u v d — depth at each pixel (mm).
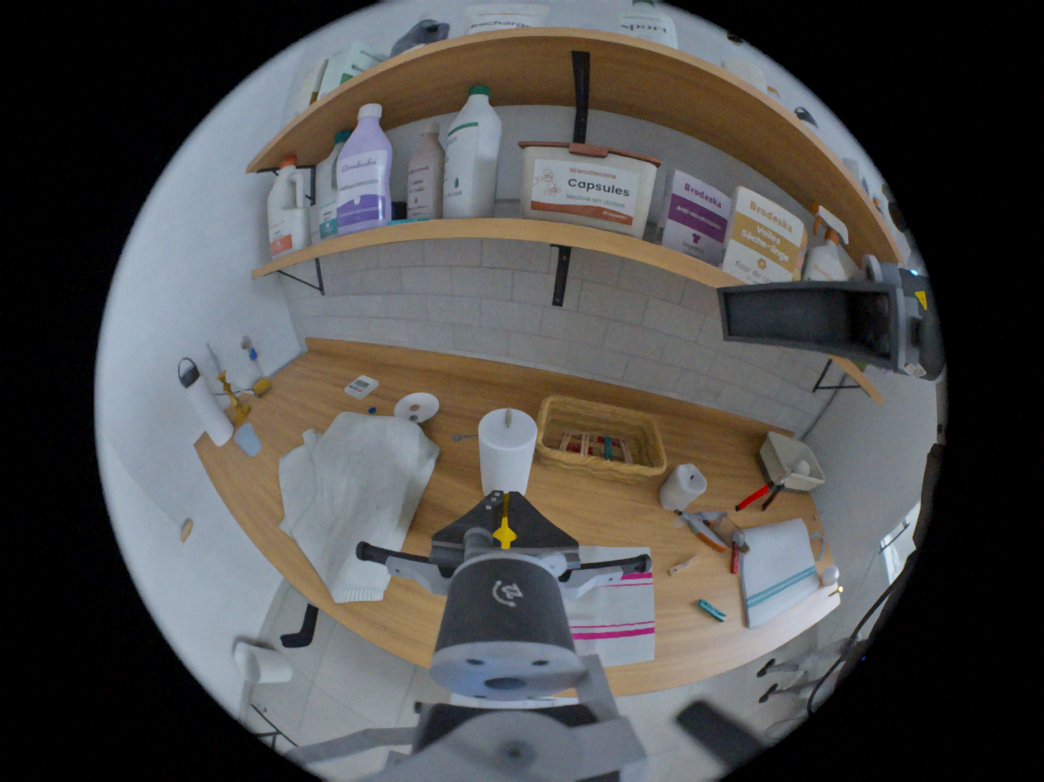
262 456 362
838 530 221
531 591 77
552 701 306
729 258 224
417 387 618
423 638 206
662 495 404
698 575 280
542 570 94
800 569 206
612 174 186
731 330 85
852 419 269
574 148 173
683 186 219
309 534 264
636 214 211
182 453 232
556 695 154
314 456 341
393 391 597
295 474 348
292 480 336
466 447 481
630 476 415
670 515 380
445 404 576
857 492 190
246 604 331
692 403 570
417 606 242
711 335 453
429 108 216
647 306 462
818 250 143
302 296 611
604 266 434
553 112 238
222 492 250
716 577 269
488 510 166
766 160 120
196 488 276
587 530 362
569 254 434
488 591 75
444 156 285
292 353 747
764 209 147
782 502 368
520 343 590
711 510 362
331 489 316
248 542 482
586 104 199
